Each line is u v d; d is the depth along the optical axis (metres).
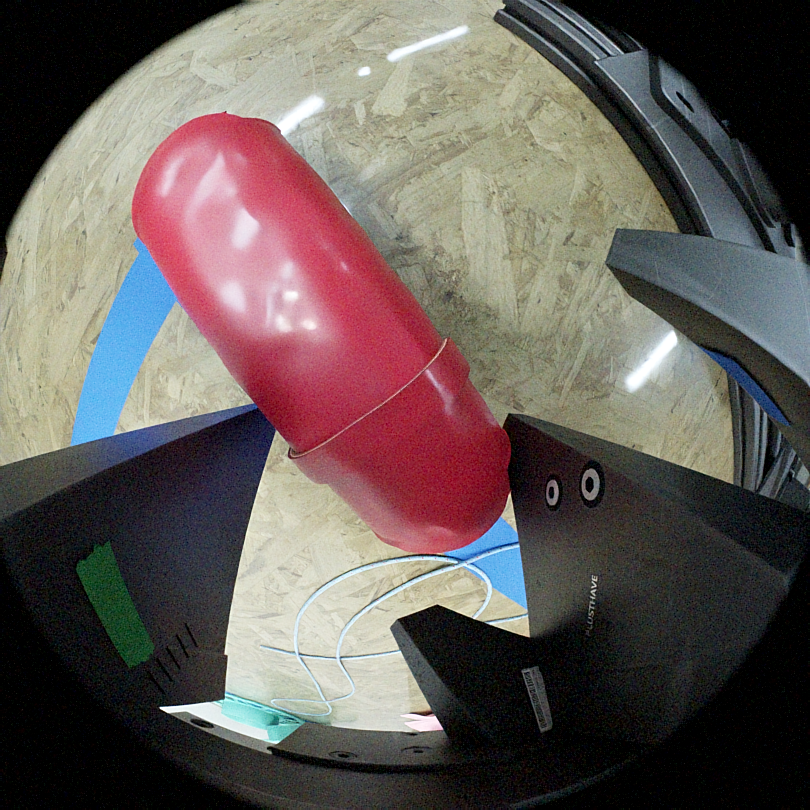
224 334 0.061
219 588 0.056
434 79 0.085
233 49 0.064
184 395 0.129
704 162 0.063
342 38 0.071
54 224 0.080
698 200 0.072
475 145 0.100
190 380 0.127
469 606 0.191
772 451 0.153
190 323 0.118
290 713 0.312
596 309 0.126
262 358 0.063
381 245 0.114
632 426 0.149
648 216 0.109
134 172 0.085
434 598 0.184
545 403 0.140
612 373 0.137
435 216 0.111
